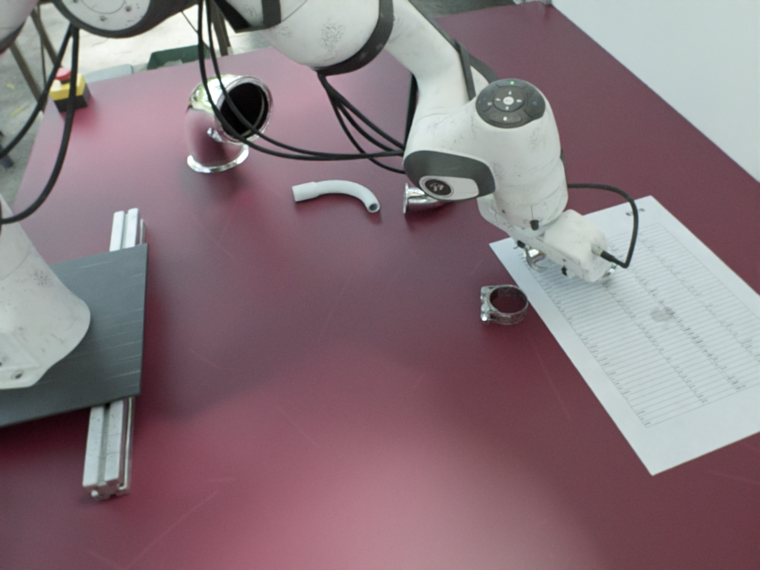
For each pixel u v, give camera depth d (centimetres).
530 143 63.3
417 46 68.5
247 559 64.7
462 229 99.1
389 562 63.4
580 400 75.1
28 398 76.2
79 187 116.7
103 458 70.8
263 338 86.3
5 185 252.4
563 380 77.4
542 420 73.6
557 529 64.3
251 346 85.4
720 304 83.9
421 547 64.2
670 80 118.7
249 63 148.2
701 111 111.9
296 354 83.8
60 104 137.5
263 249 99.6
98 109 138.3
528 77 132.5
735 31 99.0
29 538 68.0
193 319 89.9
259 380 81.2
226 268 97.1
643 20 122.6
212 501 69.7
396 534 65.4
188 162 119.6
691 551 61.5
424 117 70.7
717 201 99.1
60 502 70.9
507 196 71.7
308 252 98.2
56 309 78.9
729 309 83.1
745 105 100.7
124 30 47.4
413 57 70.3
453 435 73.2
